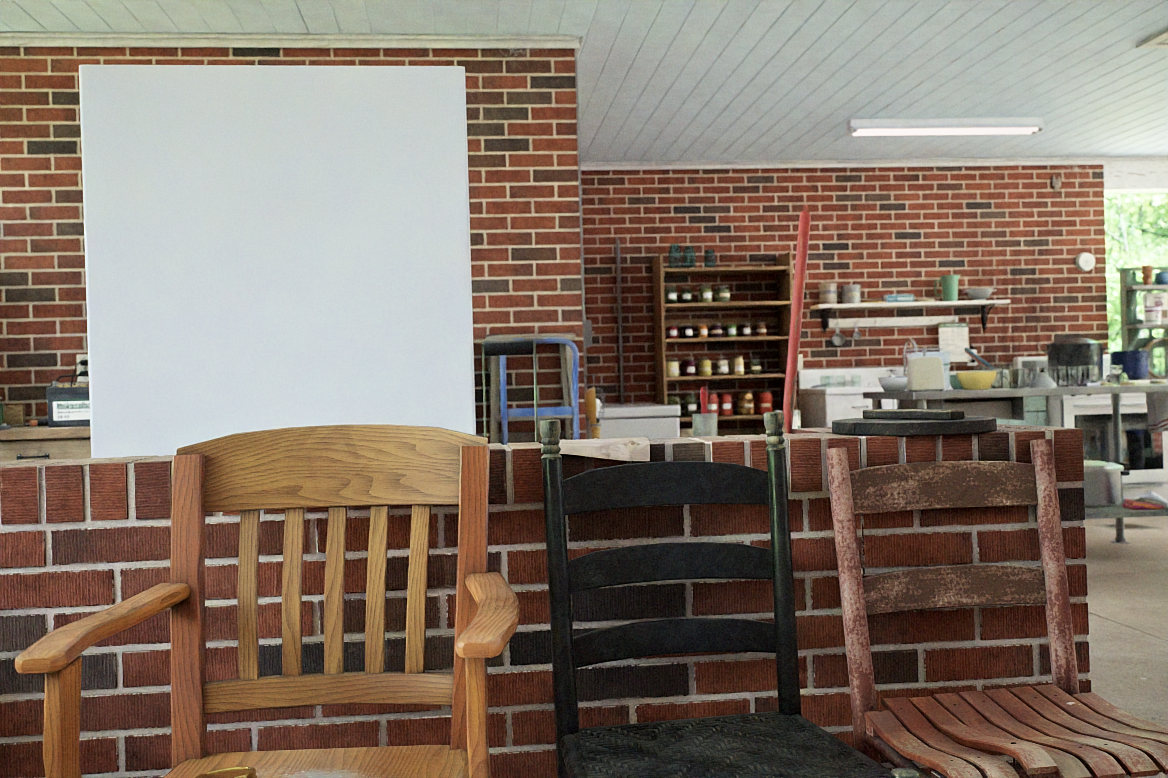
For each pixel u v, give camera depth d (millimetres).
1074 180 8184
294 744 1888
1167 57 5632
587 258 7817
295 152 2572
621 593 1945
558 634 1794
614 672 1944
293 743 1888
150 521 1869
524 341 2142
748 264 7934
